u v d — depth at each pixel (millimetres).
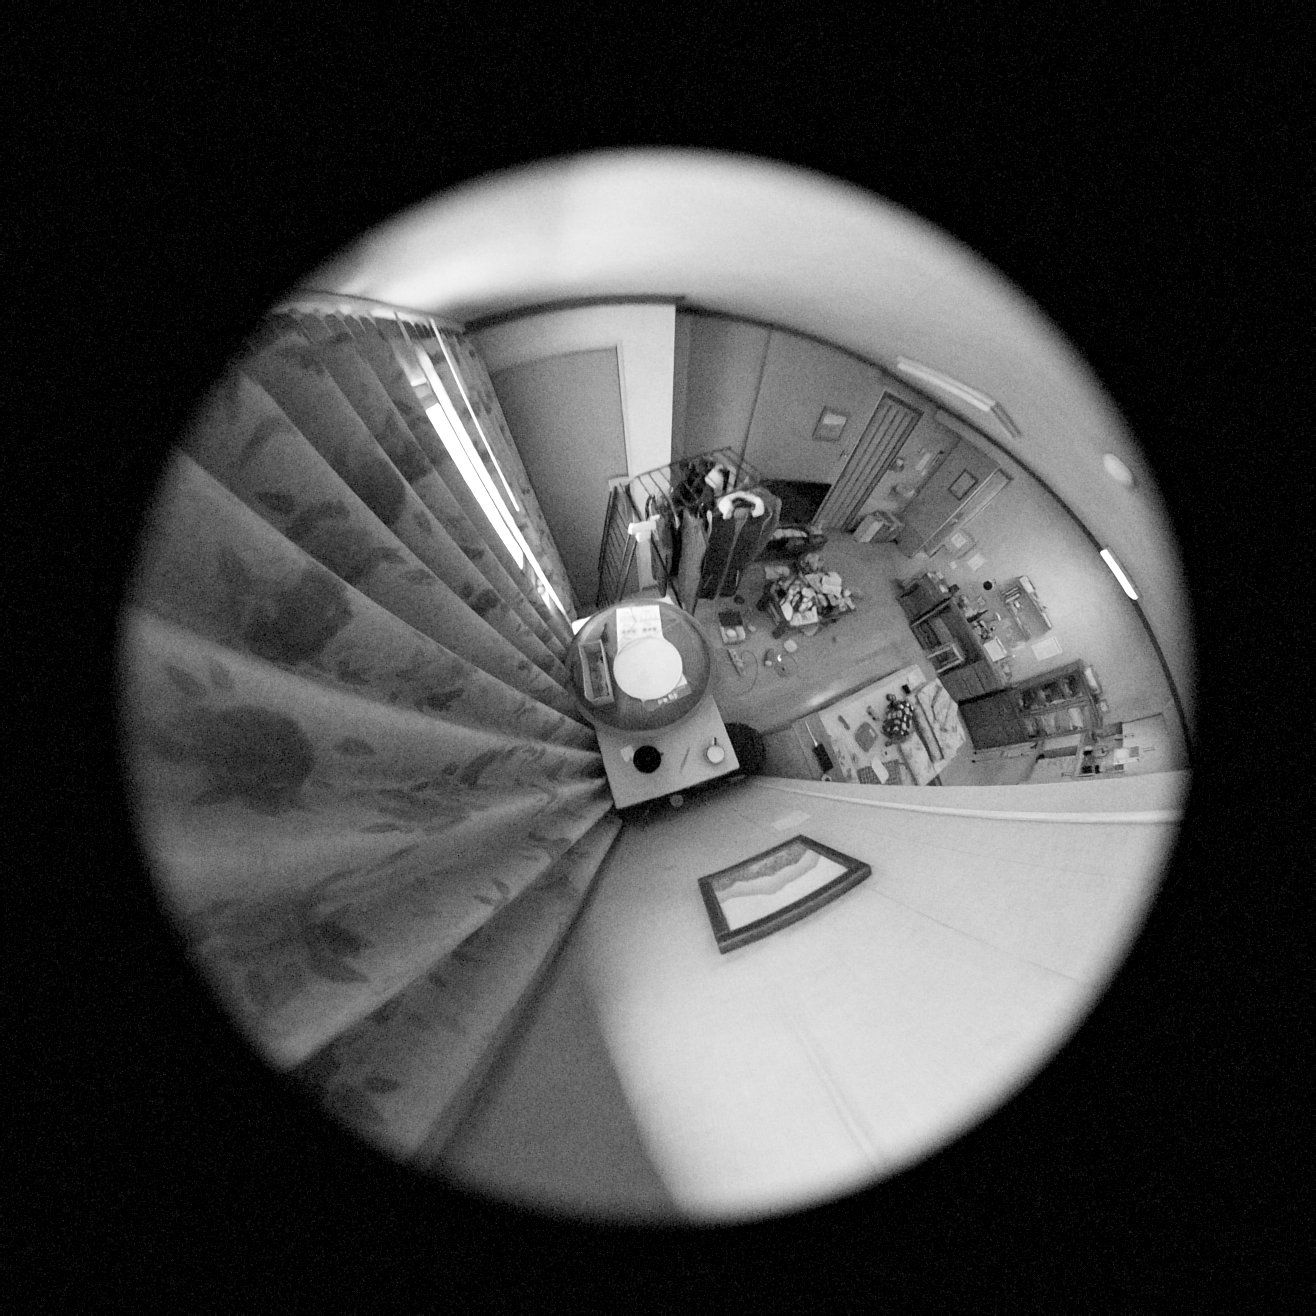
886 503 2554
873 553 2960
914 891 188
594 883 623
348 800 144
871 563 2863
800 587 2196
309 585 108
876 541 3037
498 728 532
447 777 321
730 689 2164
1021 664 1283
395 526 249
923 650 2340
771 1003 143
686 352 828
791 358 858
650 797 1051
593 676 968
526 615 770
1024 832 122
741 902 343
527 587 803
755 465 1788
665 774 1086
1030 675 1191
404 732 207
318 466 85
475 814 272
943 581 2021
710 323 677
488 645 480
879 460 1898
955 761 1826
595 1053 116
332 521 131
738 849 592
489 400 578
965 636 1924
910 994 78
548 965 277
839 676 2206
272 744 78
